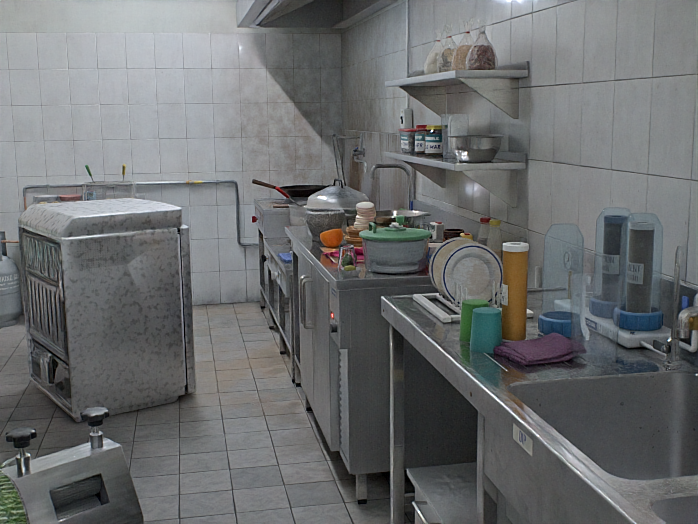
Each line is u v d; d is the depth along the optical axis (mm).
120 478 2521
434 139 3543
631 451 1888
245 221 6543
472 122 3641
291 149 6519
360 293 3033
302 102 6478
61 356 4129
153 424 4054
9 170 6167
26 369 4961
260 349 5313
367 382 3093
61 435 3926
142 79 6235
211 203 6473
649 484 1316
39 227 4172
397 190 4880
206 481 3413
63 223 3970
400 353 2636
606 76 2485
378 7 5041
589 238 2635
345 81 6353
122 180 6325
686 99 2099
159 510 3168
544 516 1542
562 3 2745
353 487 3341
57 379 4253
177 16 6209
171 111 6309
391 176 5004
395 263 3099
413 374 3121
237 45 6321
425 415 3156
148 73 6236
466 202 3763
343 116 6491
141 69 6222
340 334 3045
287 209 5681
